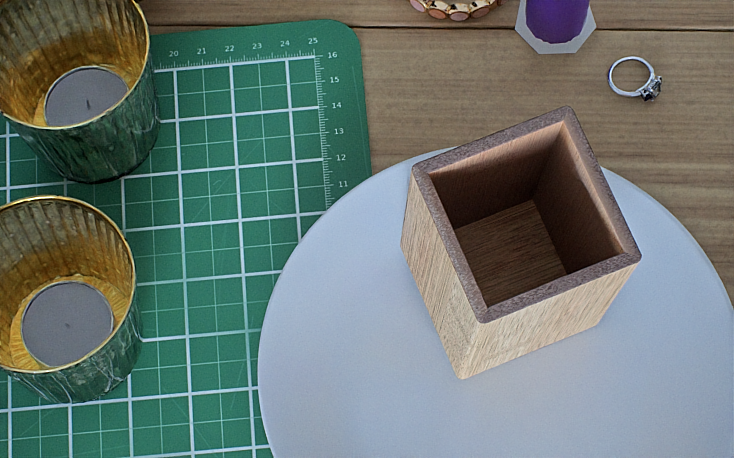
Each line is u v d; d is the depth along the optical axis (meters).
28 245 0.706
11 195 0.763
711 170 0.757
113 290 0.736
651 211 0.734
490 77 0.778
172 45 0.787
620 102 0.771
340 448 0.705
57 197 0.678
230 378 0.728
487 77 0.778
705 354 0.713
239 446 0.717
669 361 0.717
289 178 0.761
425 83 0.778
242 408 0.723
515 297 0.618
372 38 0.787
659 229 0.732
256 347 0.733
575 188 0.657
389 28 0.789
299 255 0.727
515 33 0.785
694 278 0.724
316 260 0.729
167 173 0.764
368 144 0.765
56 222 0.694
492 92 0.775
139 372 0.731
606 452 0.705
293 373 0.713
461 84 0.777
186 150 0.767
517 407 0.713
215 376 0.729
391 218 0.739
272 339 0.715
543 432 0.709
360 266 0.733
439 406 0.713
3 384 0.731
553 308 0.642
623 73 0.776
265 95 0.776
